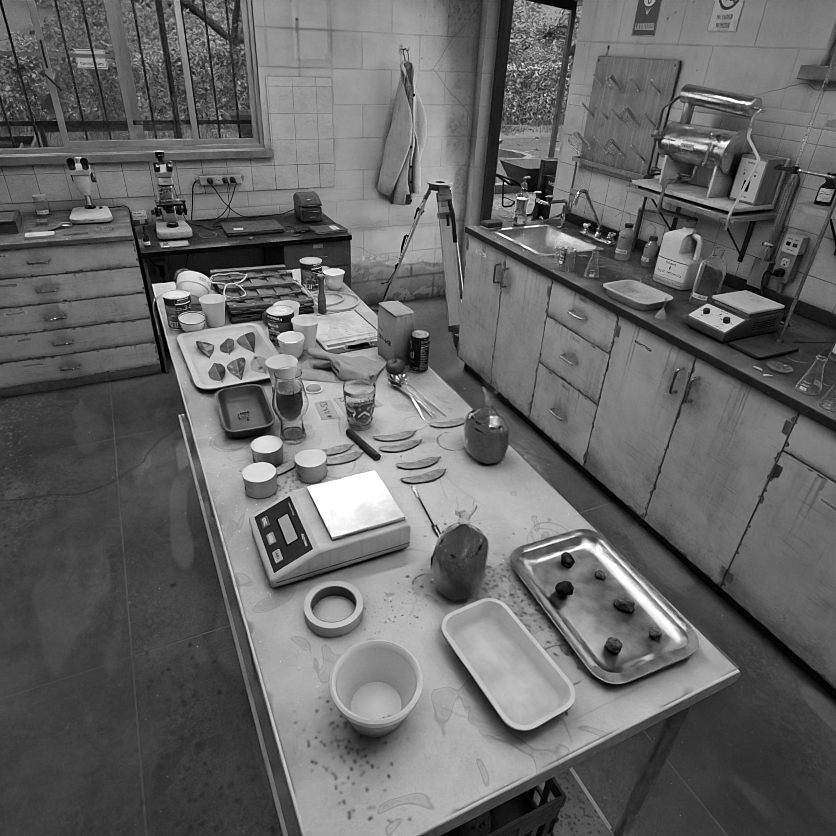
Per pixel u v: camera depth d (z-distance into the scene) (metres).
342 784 0.819
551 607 1.064
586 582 1.141
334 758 0.848
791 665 2.054
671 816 1.632
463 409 1.669
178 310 1.999
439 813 0.793
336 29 3.621
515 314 3.087
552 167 6.955
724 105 2.345
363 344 1.988
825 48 2.141
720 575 2.205
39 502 2.599
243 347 1.934
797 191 2.321
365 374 1.739
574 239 3.216
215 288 2.338
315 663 0.975
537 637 1.035
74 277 3.113
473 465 1.450
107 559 2.336
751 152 2.394
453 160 4.360
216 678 1.926
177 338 1.929
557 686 0.938
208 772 1.681
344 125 3.917
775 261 2.454
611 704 0.935
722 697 1.941
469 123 4.272
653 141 2.871
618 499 2.730
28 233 3.018
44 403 3.277
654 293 2.458
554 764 0.853
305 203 3.766
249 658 1.677
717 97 2.366
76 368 3.310
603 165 3.120
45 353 3.238
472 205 4.520
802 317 2.368
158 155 3.273
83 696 1.856
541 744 0.877
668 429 2.296
